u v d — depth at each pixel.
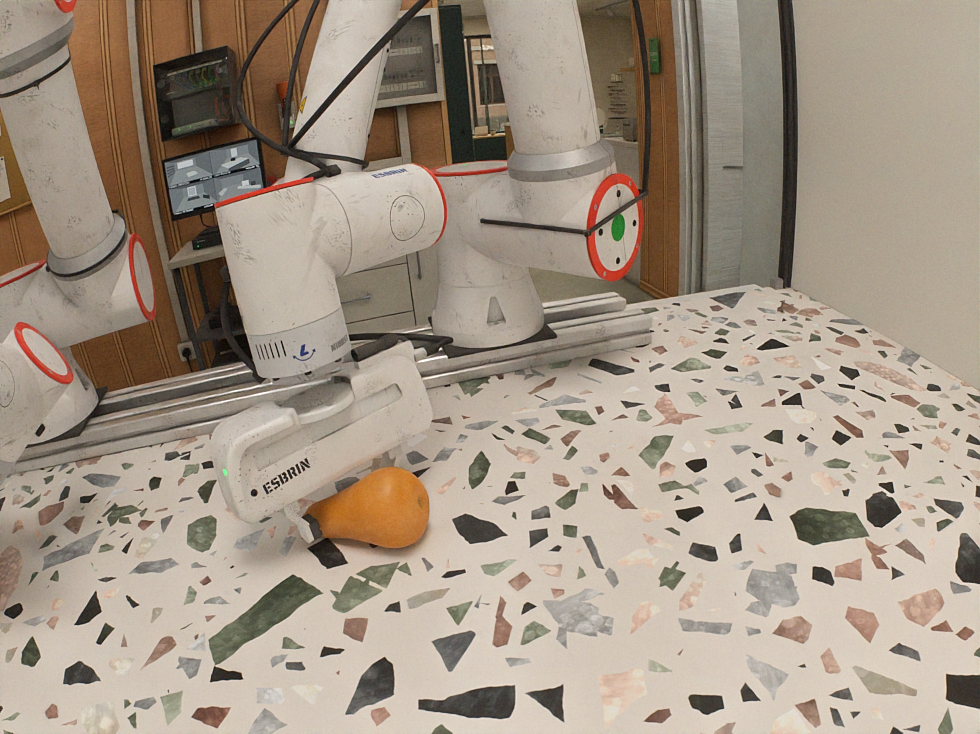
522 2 0.465
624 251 0.628
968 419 0.557
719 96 2.654
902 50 0.584
